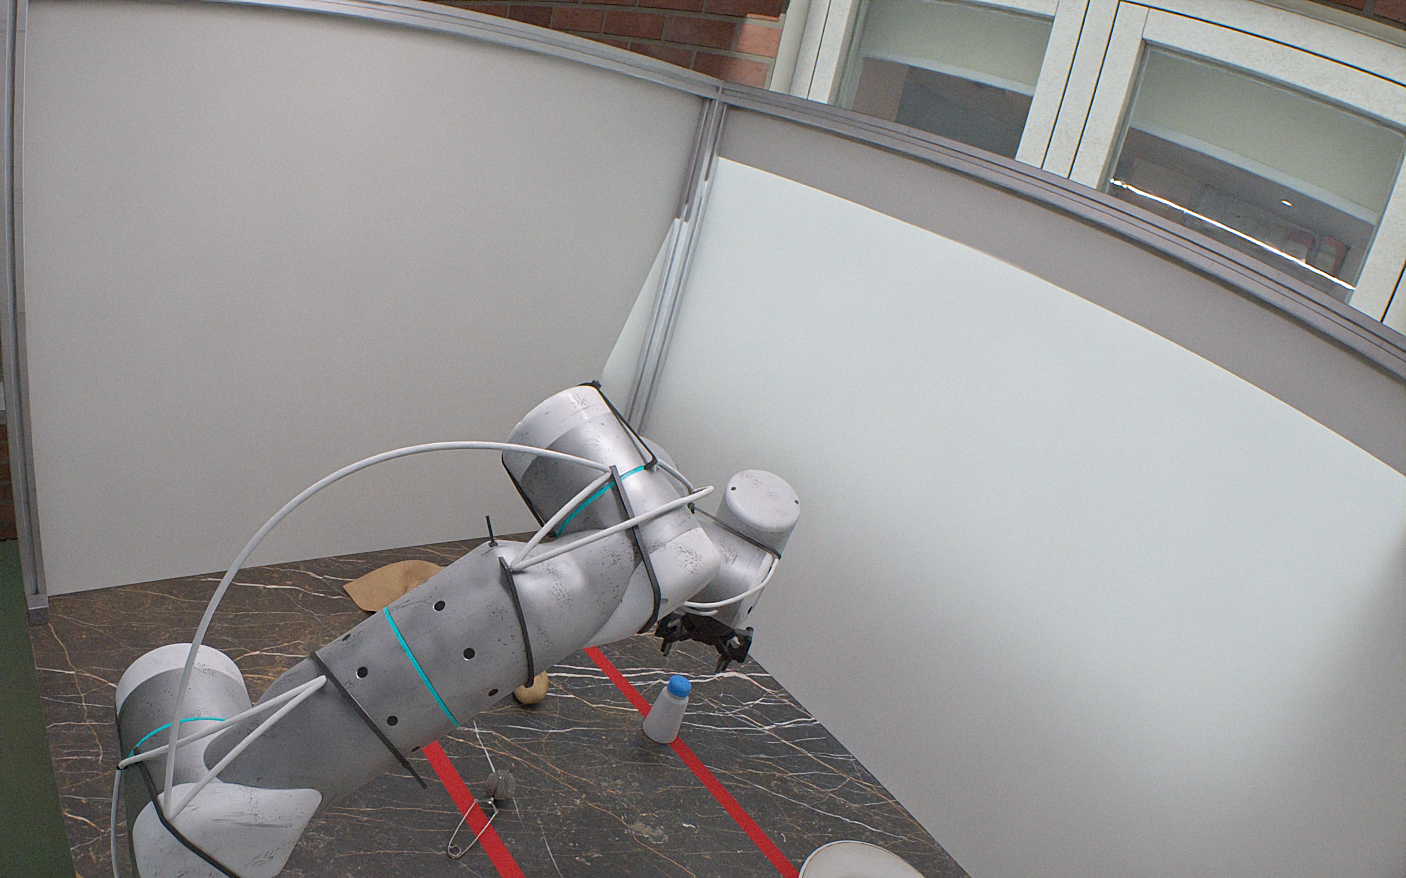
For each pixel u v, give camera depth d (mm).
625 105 1325
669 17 1522
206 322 1279
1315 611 637
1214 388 724
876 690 1317
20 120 945
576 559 595
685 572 576
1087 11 813
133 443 1348
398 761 617
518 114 1266
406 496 1658
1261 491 688
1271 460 670
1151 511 835
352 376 1449
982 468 1074
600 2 1694
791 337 1369
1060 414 939
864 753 1352
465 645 578
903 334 1158
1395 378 506
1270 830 698
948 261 1052
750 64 1374
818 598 1414
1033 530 1010
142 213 1132
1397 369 486
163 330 1256
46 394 1232
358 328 1397
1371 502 557
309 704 593
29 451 1234
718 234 1471
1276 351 638
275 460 1485
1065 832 994
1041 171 847
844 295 1246
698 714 1420
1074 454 930
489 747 1291
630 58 1230
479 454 1672
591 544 596
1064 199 829
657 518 588
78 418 1280
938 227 1053
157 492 1421
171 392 1324
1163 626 837
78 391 1253
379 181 1251
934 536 1173
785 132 1267
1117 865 912
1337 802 613
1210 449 744
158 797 589
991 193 955
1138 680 877
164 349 1275
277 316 1323
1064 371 920
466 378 1550
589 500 603
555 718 1366
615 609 599
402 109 1189
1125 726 899
